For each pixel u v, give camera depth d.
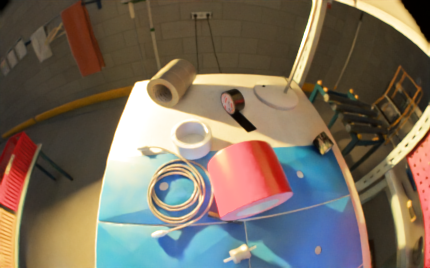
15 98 1.190
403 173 0.333
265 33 1.261
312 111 0.513
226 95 0.482
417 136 0.168
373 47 0.941
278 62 1.564
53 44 0.912
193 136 0.445
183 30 1.240
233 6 1.021
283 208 0.326
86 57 1.003
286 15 1.031
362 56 1.165
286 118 0.486
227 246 0.289
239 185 0.230
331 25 0.970
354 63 1.319
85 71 1.117
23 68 0.903
